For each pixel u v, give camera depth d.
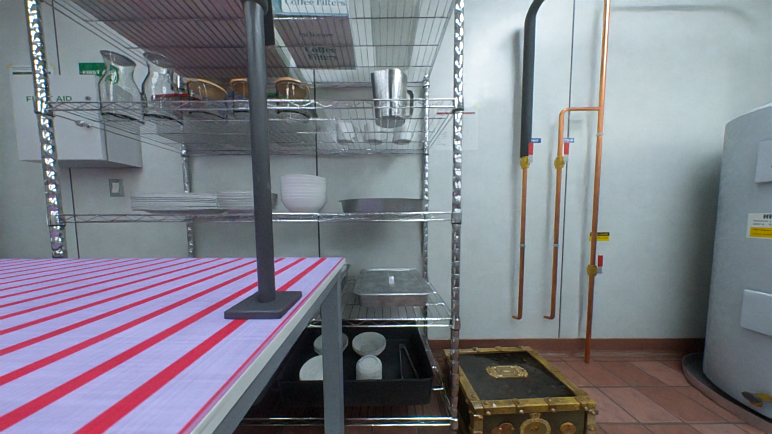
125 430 0.106
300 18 0.667
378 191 1.036
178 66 0.881
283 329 0.202
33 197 1.046
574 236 1.047
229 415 0.144
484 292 1.067
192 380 0.138
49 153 0.593
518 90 1.003
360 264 1.060
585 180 1.029
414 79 1.002
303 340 0.905
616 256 1.052
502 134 1.017
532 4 0.896
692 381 0.900
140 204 0.685
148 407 0.118
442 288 1.066
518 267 1.058
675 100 1.003
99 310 0.241
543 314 1.073
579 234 1.046
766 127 0.728
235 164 1.031
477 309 1.073
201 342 0.179
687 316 1.071
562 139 0.962
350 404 0.675
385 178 1.032
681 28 0.982
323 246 1.055
